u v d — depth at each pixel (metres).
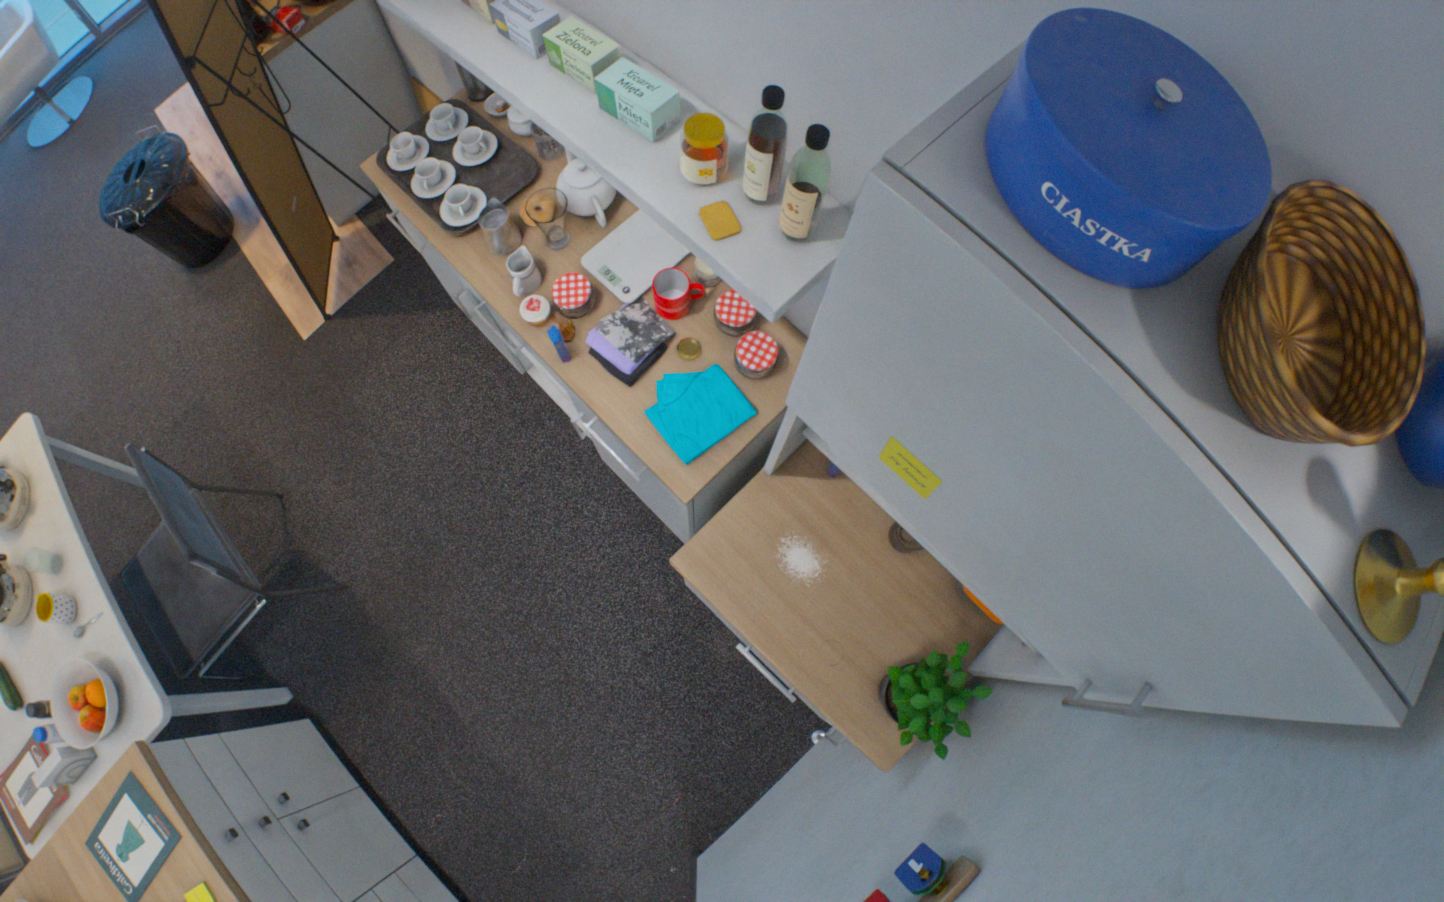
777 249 0.978
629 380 1.406
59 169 2.785
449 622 2.145
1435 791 0.296
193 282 2.529
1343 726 0.425
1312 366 0.398
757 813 1.800
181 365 2.414
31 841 1.209
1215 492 0.378
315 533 2.223
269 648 2.103
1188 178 0.342
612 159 1.027
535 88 1.075
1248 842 0.431
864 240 0.507
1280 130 0.412
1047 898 0.604
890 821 1.105
